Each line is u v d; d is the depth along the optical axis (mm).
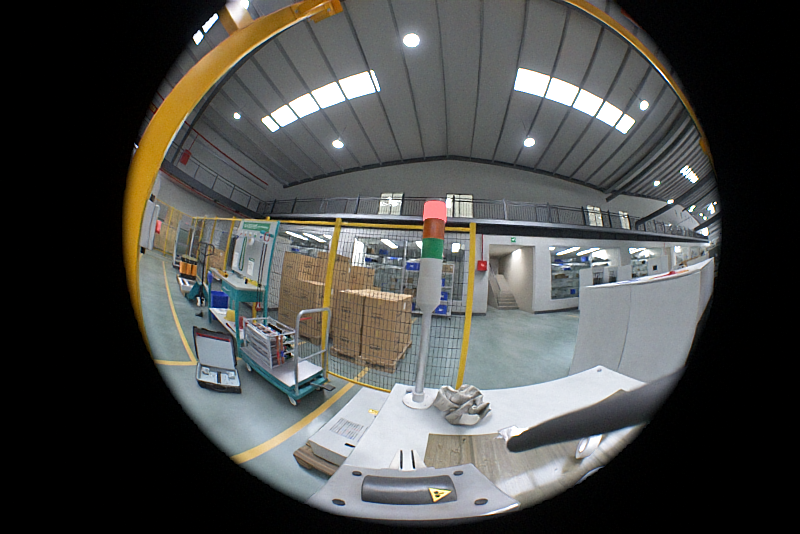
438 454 123
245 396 524
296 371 871
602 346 597
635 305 439
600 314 726
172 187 2518
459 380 1244
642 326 333
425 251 372
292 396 769
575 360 809
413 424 207
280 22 272
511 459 83
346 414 700
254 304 1708
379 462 97
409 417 228
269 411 543
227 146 6551
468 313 1427
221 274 1343
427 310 343
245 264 1820
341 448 377
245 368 885
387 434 169
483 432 172
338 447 377
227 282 1262
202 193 4772
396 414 234
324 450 330
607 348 544
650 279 405
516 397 271
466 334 1374
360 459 95
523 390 295
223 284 1273
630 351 345
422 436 172
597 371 243
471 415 208
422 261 370
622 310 534
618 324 530
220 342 727
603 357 543
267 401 644
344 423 604
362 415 734
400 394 314
